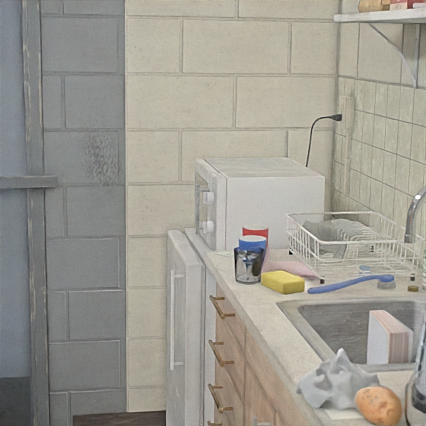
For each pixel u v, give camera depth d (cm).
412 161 261.6
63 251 326.5
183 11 316.1
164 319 338.4
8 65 312.6
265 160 317.9
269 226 282.7
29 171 317.6
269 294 227.7
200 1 316.4
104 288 332.4
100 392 340.1
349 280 231.3
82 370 337.0
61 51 311.8
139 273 333.0
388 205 281.5
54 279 328.0
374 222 294.4
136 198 327.0
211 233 288.8
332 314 221.1
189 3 315.8
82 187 322.7
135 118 321.0
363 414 151.1
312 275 244.6
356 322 222.5
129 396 342.4
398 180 272.8
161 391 344.2
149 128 323.0
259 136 330.1
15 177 313.2
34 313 328.2
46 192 321.0
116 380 340.2
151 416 345.2
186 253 291.8
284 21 323.1
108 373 339.0
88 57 313.7
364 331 223.1
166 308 337.7
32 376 333.4
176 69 319.9
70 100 315.7
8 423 339.3
